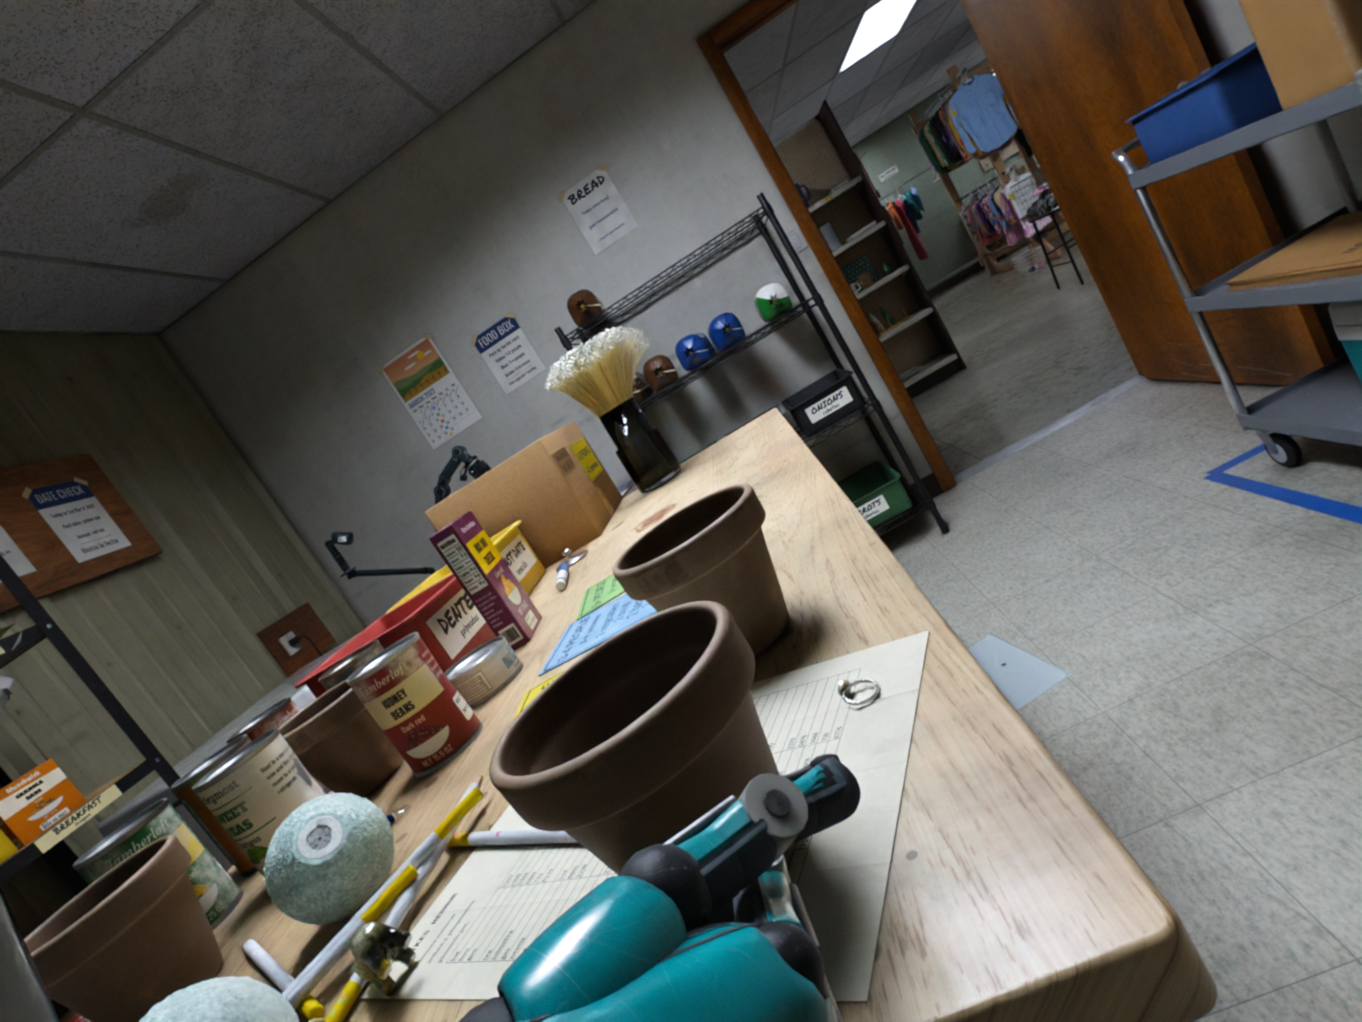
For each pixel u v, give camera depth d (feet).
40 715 6.644
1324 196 6.145
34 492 7.562
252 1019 1.001
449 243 9.938
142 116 6.489
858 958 0.752
